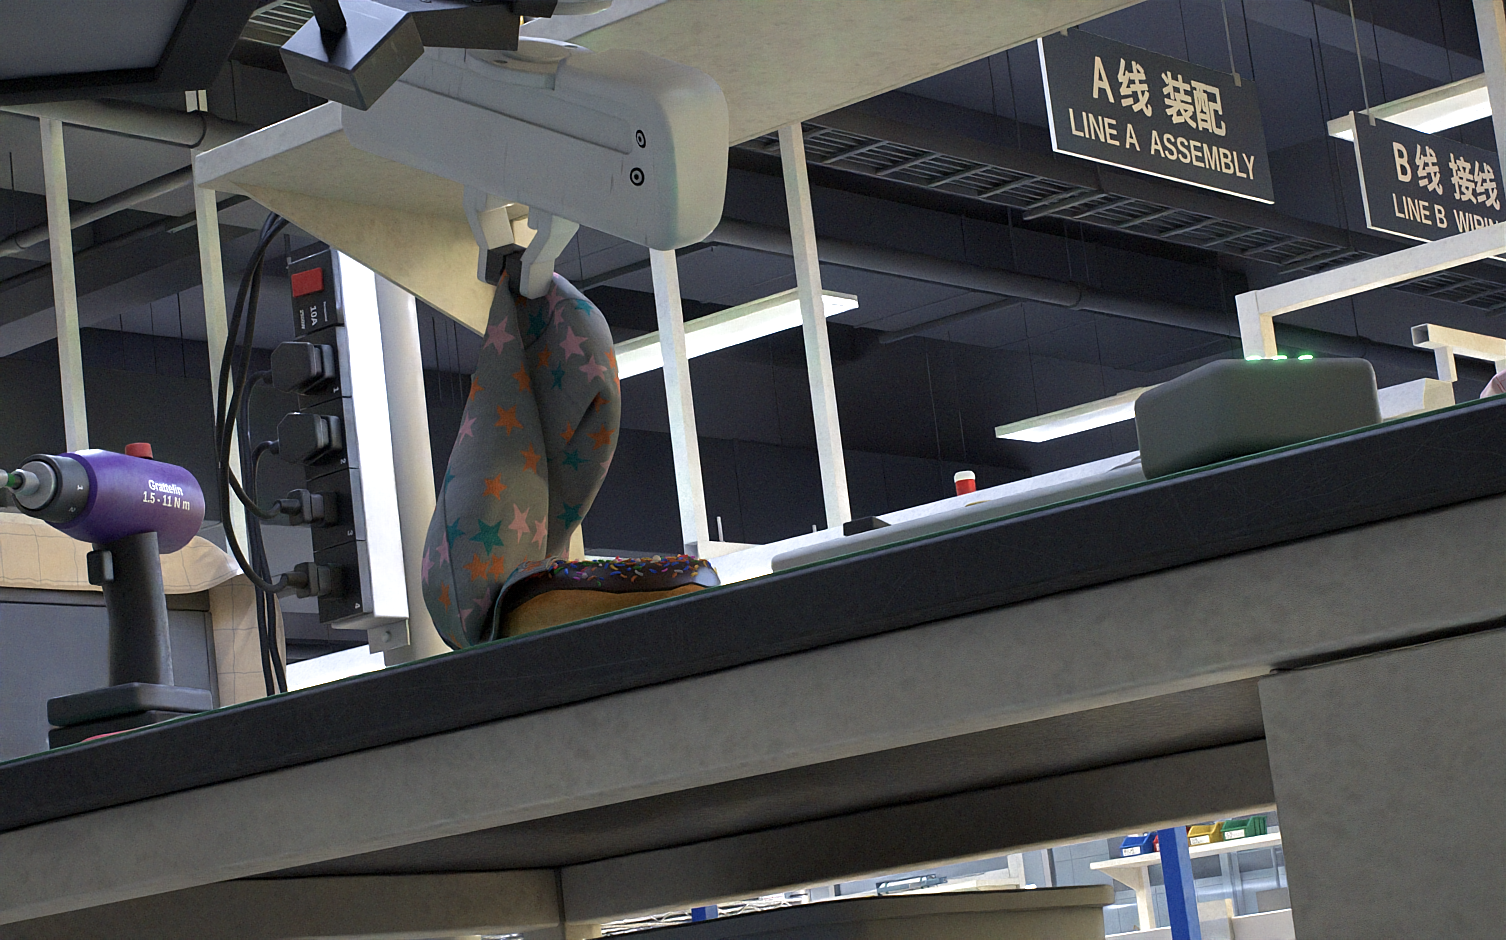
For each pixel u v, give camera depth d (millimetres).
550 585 1460
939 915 1801
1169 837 4614
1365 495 1101
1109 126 7369
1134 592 1192
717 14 1954
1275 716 1157
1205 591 1173
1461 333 7064
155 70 500
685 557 1488
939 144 11373
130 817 1531
